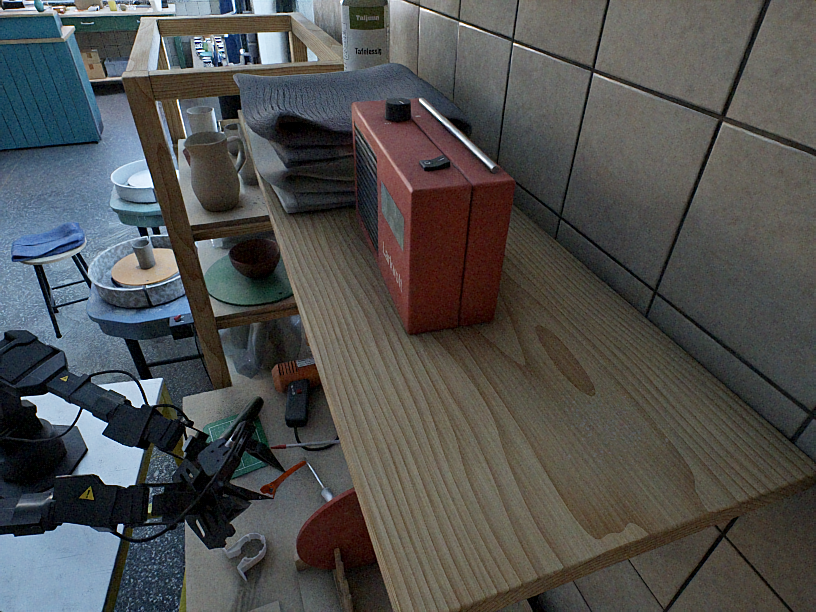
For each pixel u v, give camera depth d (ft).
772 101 1.086
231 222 3.869
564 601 2.424
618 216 1.588
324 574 3.151
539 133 1.896
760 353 1.223
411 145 1.431
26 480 3.724
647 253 1.503
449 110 2.007
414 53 2.867
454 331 1.483
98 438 4.106
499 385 1.314
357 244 1.871
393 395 1.280
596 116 1.596
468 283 1.403
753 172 1.154
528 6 1.812
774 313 1.171
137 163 10.413
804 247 1.081
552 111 1.798
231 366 5.051
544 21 1.745
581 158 1.701
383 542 0.978
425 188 1.205
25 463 3.660
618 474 1.107
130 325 6.866
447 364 1.373
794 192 1.078
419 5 2.697
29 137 15.716
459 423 1.212
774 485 1.091
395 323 1.509
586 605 2.237
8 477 3.711
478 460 1.130
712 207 1.270
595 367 1.372
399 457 1.133
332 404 1.258
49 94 15.256
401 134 1.503
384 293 1.628
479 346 1.433
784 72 1.053
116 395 2.952
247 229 3.909
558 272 1.741
